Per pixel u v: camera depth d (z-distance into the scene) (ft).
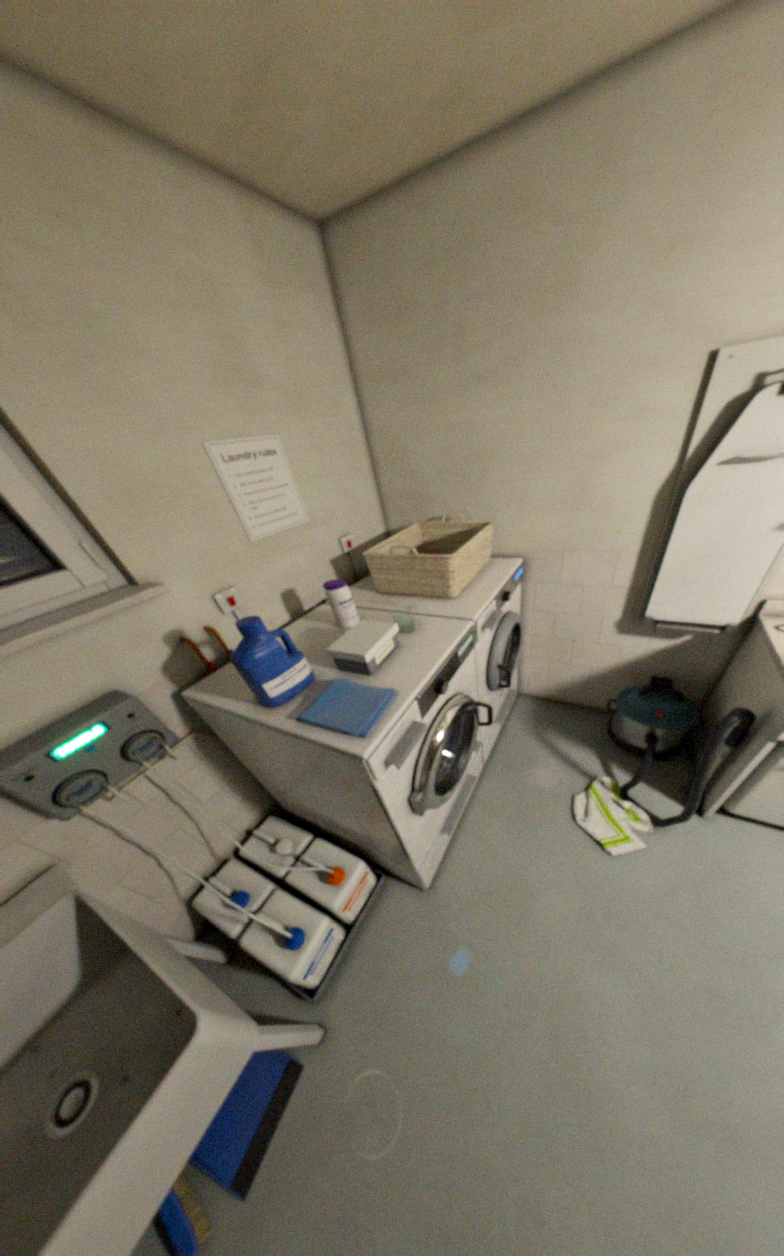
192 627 3.585
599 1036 3.284
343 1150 2.936
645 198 2.904
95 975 2.933
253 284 3.432
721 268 2.966
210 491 3.471
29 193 2.176
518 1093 3.067
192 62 2.155
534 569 5.481
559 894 4.290
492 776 5.840
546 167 3.013
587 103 2.739
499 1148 2.848
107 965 2.989
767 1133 2.749
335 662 3.298
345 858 4.248
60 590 2.723
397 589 4.706
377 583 4.801
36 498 2.515
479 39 2.274
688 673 5.506
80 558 2.787
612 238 3.107
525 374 3.978
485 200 3.277
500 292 3.633
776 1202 2.514
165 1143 1.916
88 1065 2.492
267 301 3.584
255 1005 3.786
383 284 4.000
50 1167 2.139
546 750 6.146
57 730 2.665
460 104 2.712
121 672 3.119
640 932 3.885
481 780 5.802
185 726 3.730
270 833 4.659
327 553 5.051
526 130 2.937
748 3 2.271
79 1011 2.754
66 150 2.268
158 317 2.846
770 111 2.462
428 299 3.916
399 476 5.439
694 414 3.604
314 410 4.357
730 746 4.175
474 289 3.703
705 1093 2.942
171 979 2.179
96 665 2.951
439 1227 2.599
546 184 3.071
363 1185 2.786
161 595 3.275
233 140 2.722
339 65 2.301
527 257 3.396
